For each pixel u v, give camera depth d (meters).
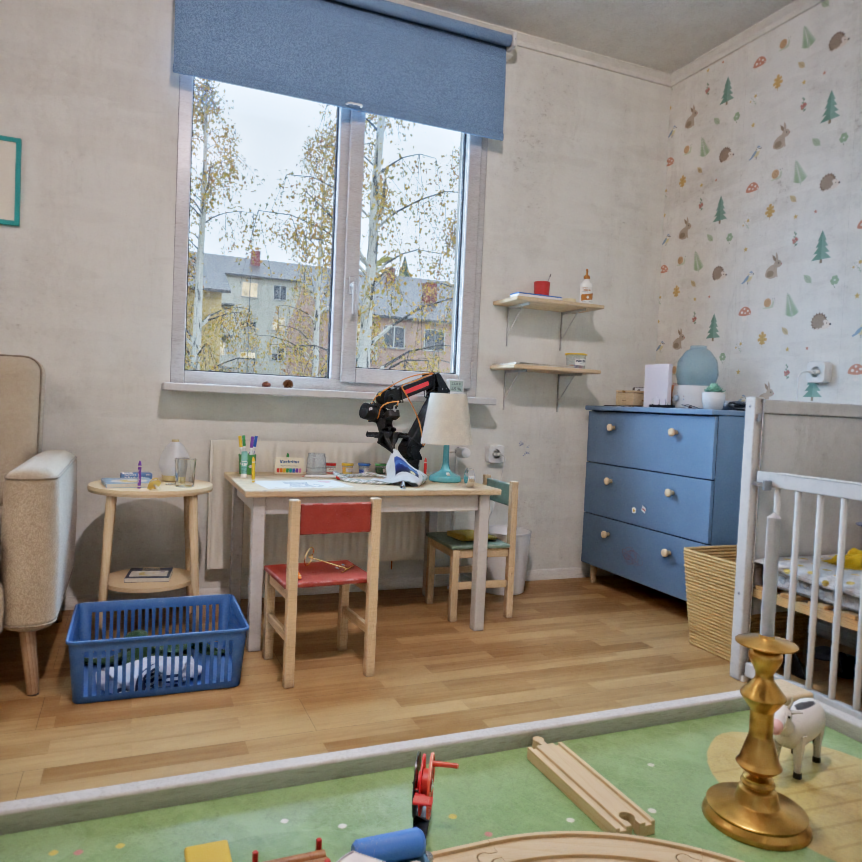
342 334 2.924
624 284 3.473
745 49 3.092
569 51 3.260
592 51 3.284
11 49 2.443
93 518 2.616
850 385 2.596
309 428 2.909
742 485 2.193
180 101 2.658
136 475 2.483
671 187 3.498
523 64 3.201
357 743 1.682
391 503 2.420
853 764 0.732
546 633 2.570
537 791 0.654
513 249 3.229
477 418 3.202
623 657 2.354
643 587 3.313
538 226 3.272
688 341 3.362
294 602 1.975
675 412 2.789
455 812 0.614
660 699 2.021
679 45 3.196
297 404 2.885
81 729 1.690
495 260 3.196
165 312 2.675
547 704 1.952
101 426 2.611
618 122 3.412
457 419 2.629
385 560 3.000
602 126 3.378
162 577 2.363
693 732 0.790
